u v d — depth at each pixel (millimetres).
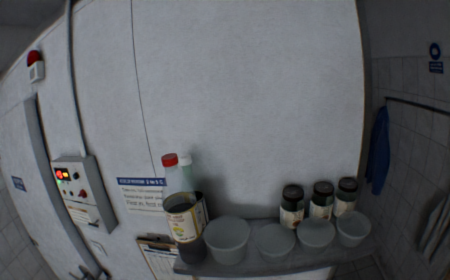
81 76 502
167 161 357
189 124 505
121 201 618
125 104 511
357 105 435
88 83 506
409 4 715
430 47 650
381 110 1416
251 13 409
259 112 476
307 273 629
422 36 703
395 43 1067
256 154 507
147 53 463
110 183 602
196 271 393
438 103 684
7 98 598
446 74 550
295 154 495
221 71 458
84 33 460
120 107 515
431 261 532
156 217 614
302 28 403
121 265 764
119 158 565
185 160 460
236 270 385
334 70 421
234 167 525
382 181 1346
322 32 398
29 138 518
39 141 576
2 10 467
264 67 443
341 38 393
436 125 728
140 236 660
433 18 515
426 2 518
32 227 785
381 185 1363
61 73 508
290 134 481
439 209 591
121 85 496
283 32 413
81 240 742
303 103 455
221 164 526
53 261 878
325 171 498
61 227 645
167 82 480
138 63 473
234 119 488
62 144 593
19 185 657
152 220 622
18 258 723
